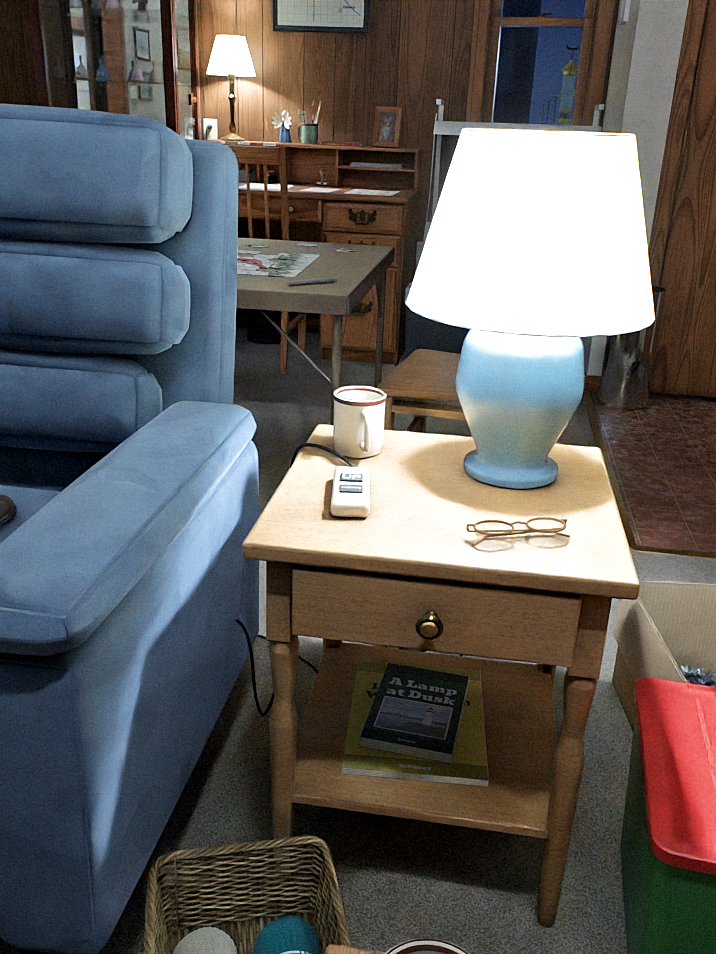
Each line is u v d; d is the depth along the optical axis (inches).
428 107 169.39
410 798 50.24
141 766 42.92
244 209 158.13
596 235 43.20
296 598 44.08
